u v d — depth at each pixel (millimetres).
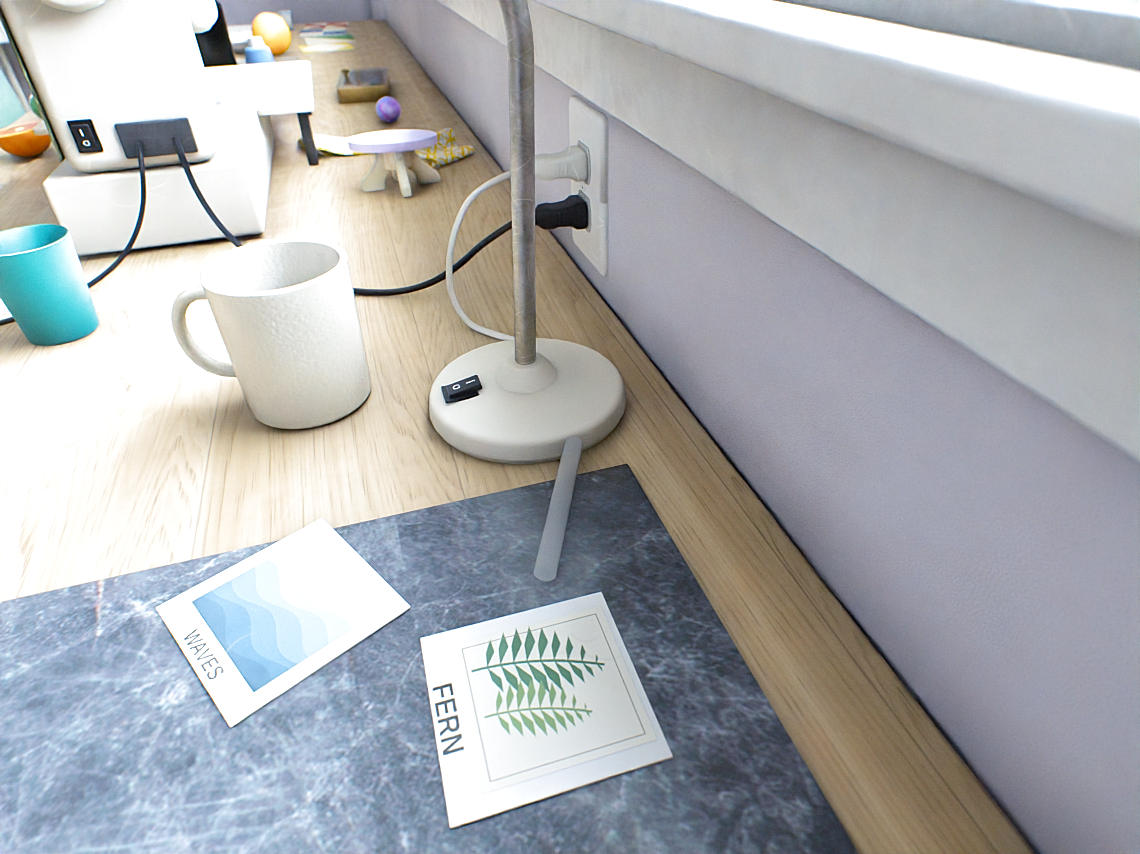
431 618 327
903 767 270
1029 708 240
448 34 1098
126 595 342
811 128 271
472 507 387
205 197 680
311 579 346
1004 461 230
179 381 503
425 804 260
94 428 459
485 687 296
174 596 341
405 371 508
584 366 472
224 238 721
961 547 256
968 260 212
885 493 292
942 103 176
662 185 444
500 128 868
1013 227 195
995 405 229
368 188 829
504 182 849
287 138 1032
